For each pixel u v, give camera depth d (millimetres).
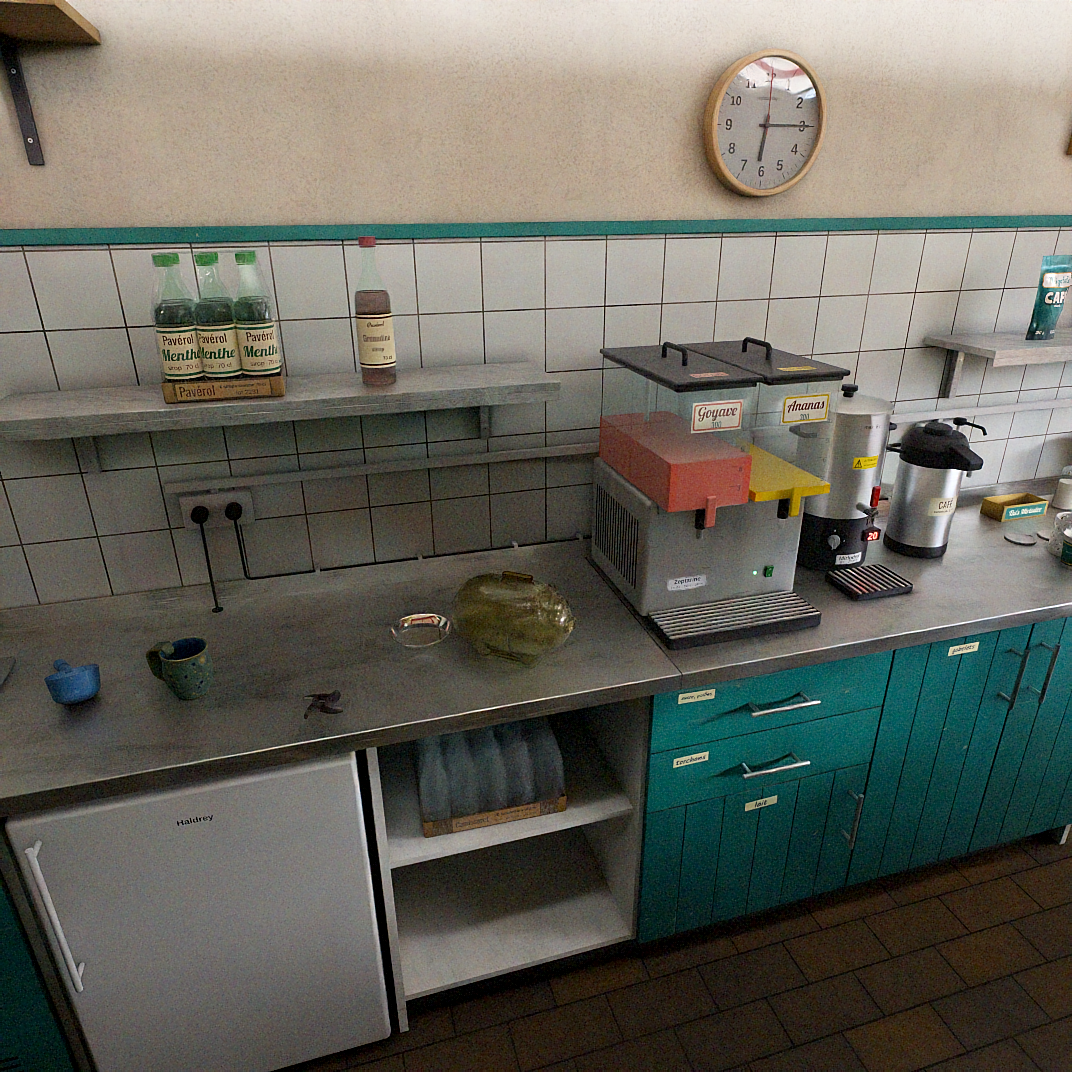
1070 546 1941
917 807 1971
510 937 1867
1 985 1392
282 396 1491
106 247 1486
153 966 1452
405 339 1714
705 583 1735
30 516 1633
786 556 1773
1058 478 2456
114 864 1343
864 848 1974
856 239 1936
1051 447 2403
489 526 1951
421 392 1525
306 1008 1607
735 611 1714
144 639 1683
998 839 2135
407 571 1927
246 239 1542
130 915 1393
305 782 1391
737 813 1782
